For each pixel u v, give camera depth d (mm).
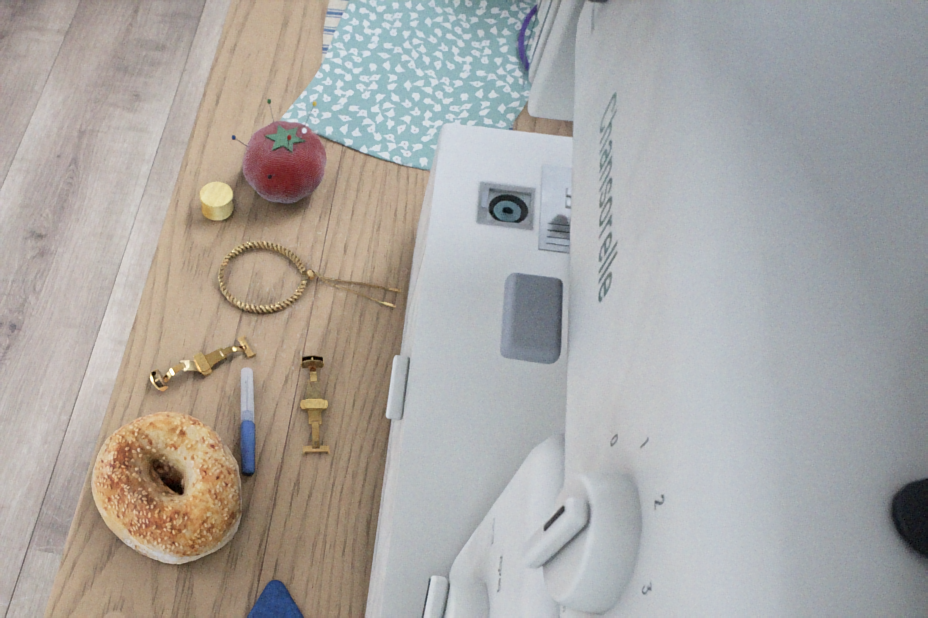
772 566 117
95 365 1377
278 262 506
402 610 318
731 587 119
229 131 556
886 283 136
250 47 591
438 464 345
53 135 1612
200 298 496
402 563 327
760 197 145
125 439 415
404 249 508
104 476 413
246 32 599
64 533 1247
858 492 120
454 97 562
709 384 135
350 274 501
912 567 115
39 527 1253
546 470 207
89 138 1606
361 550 423
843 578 115
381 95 565
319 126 554
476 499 338
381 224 517
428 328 375
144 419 422
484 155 420
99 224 1511
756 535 120
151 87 1664
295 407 461
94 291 1444
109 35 1736
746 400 129
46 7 1780
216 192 514
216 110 565
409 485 341
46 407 1344
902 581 114
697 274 145
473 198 408
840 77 158
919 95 155
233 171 540
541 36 312
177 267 506
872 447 123
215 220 522
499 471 343
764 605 115
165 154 1582
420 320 377
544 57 298
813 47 161
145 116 1628
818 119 153
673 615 127
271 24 602
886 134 151
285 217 522
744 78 159
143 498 403
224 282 495
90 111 1639
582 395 194
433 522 334
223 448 419
